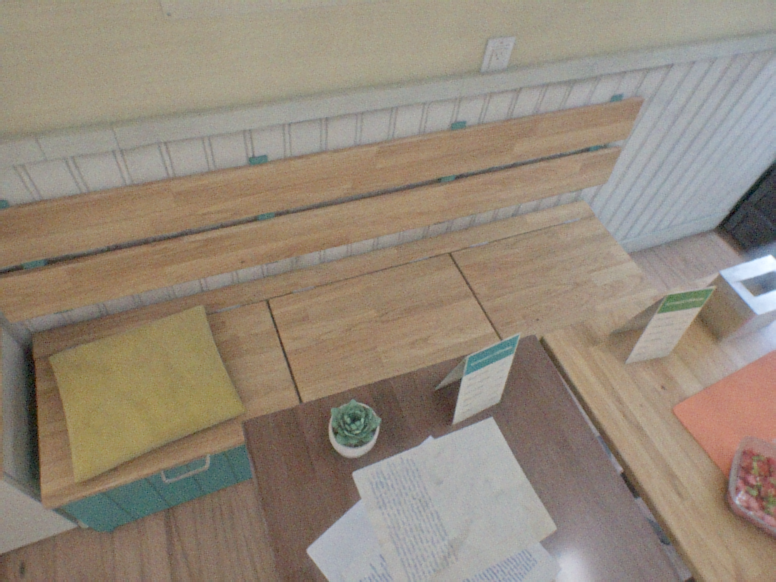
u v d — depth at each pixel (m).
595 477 0.931
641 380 1.060
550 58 1.236
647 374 1.070
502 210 1.667
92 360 1.174
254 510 1.528
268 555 1.465
